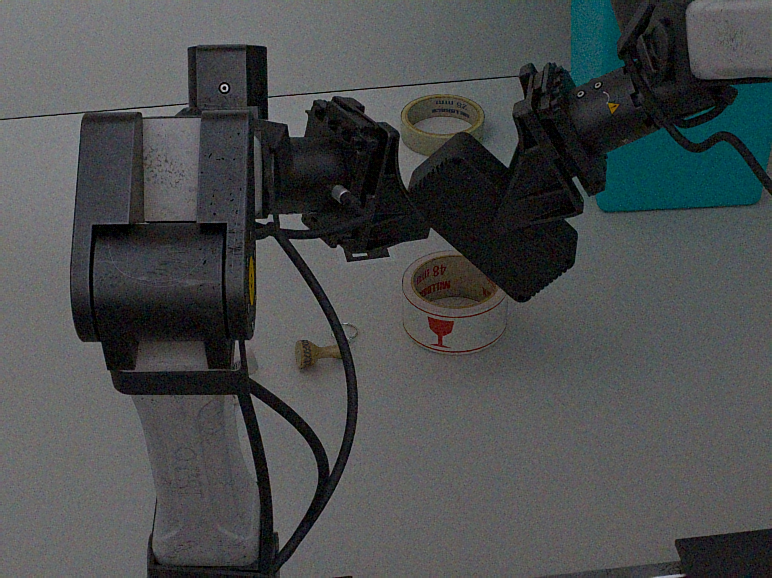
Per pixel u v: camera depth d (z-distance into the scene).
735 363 1.454
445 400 1.421
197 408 0.901
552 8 1.813
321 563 1.272
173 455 0.932
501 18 1.812
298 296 1.542
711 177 1.617
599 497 1.324
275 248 1.604
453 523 1.304
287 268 1.578
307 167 1.187
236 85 1.136
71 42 1.760
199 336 0.856
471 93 1.831
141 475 1.354
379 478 1.346
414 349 1.477
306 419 1.405
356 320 1.512
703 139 1.587
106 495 1.336
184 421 0.909
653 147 1.589
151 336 0.855
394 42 1.813
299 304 1.533
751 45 1.078
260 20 1.774
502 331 1.485
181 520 0.980
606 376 1.443
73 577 1.265
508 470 1.351
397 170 1.221
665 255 1.583
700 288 1.541
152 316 0.842
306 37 1.794
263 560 0.992
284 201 1.185
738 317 1.505
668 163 1.603
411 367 1.457
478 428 1.392
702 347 1.472
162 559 1.011
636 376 1.442
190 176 0.896
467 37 1.821
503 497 1.326
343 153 1.204
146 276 0.836
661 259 1.578
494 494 1.329
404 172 1.707
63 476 1.355
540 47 1.841
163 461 0.940
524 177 1.294
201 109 1.133
